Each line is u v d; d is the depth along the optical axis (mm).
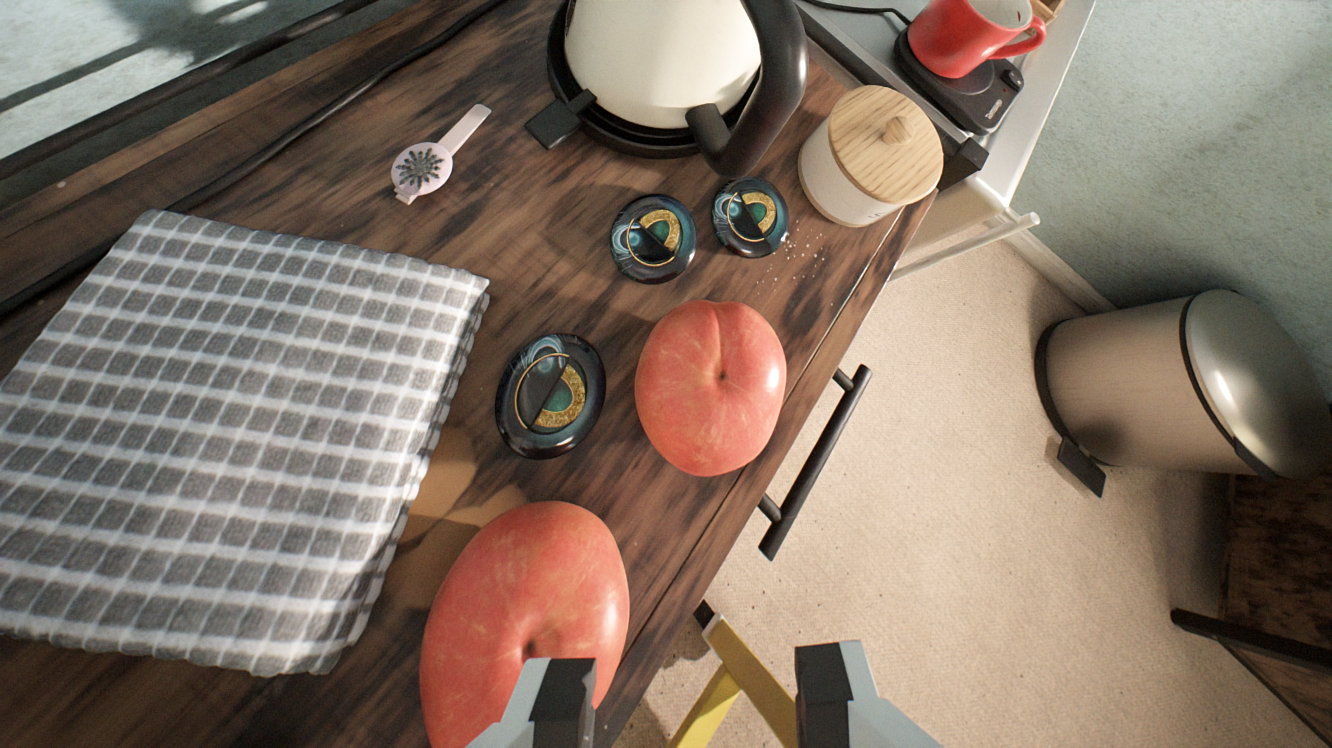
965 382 1177
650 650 255
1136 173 1094
